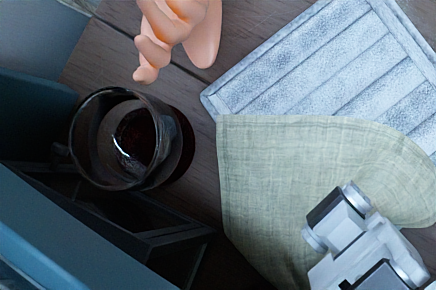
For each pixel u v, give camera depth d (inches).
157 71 21.32
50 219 8.52
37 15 26.01
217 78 25.26
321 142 23.89
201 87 25.24
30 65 27.17
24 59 26.54
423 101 23.98
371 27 24.32
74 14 28.66
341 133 23.91
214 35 25.07
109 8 25.64
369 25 24.32
